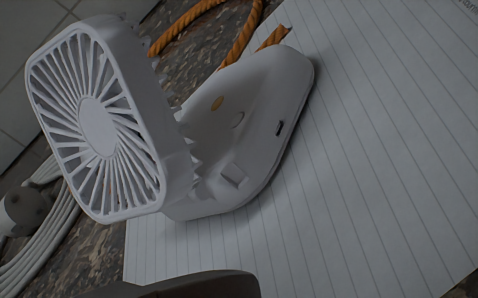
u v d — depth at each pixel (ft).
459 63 0.988
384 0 1.261
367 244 0.908
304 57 1.279
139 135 1.187
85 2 2.466
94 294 0.545
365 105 1.105
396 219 0.895
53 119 1.253
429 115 0.970
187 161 1.090
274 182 1.174
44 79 1.235
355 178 1.012
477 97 0.917
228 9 1.890
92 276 1.516
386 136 1.015
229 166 1.162
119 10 2.488
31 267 1.811
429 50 1.062
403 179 0.931
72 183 1.281
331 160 1.085
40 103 1.269
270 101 1.202
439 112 0.957
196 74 1.777
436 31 1.078
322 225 1.004
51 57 1.265
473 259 0.764
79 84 1.160
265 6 1.696
